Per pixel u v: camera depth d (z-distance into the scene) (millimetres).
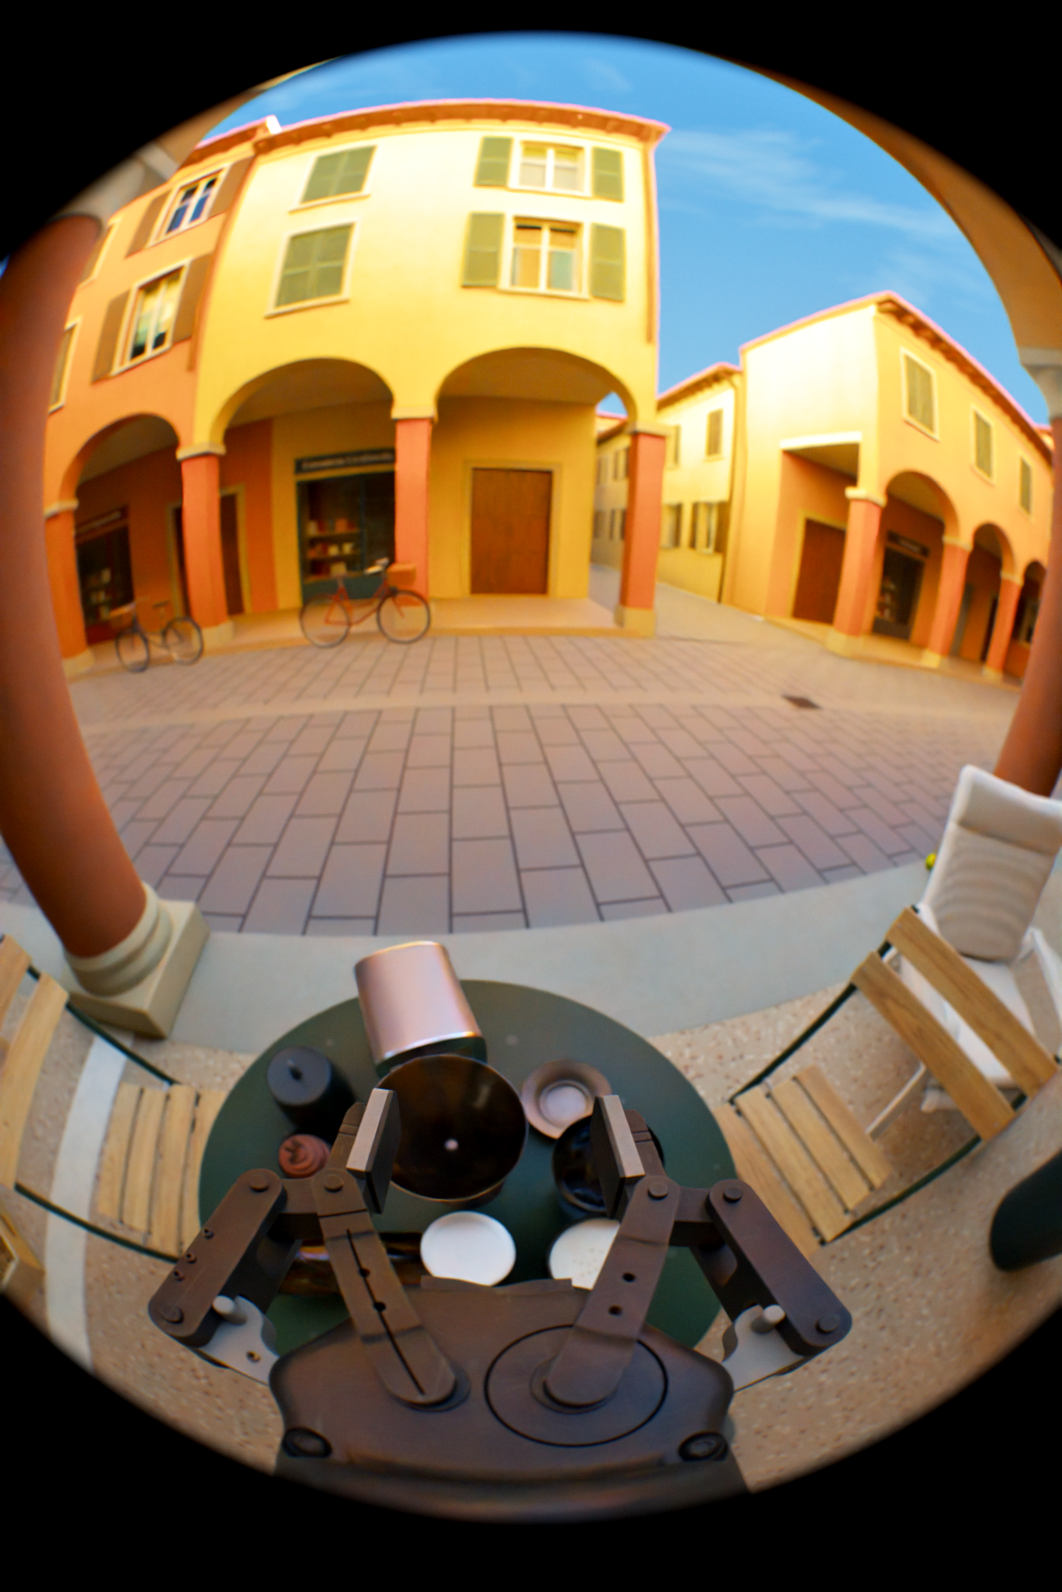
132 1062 876
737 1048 1167
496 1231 229
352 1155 87
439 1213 315
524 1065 482
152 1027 959
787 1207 448
